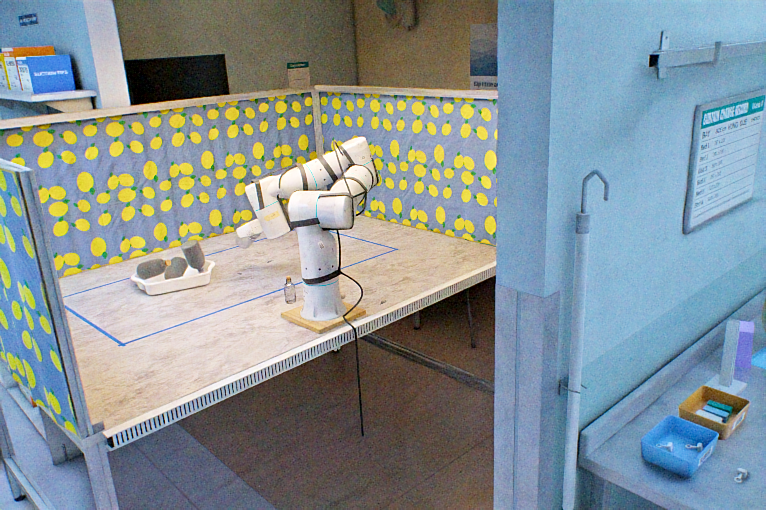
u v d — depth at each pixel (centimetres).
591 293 142.2
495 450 150.9
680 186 161.9
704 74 157.8
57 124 263.9
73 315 237.1
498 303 138.5
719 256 190.5
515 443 145.7
